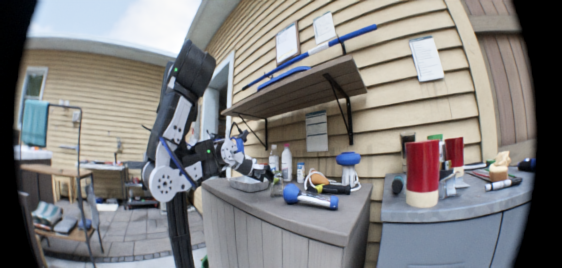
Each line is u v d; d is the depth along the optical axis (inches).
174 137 9.59
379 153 24.88
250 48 58.45
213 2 69.19
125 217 61.00
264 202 19.47
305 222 12.86
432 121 16.82
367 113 26.92
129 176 89.97
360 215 13.36
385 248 8.16
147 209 84.45
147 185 8.12
